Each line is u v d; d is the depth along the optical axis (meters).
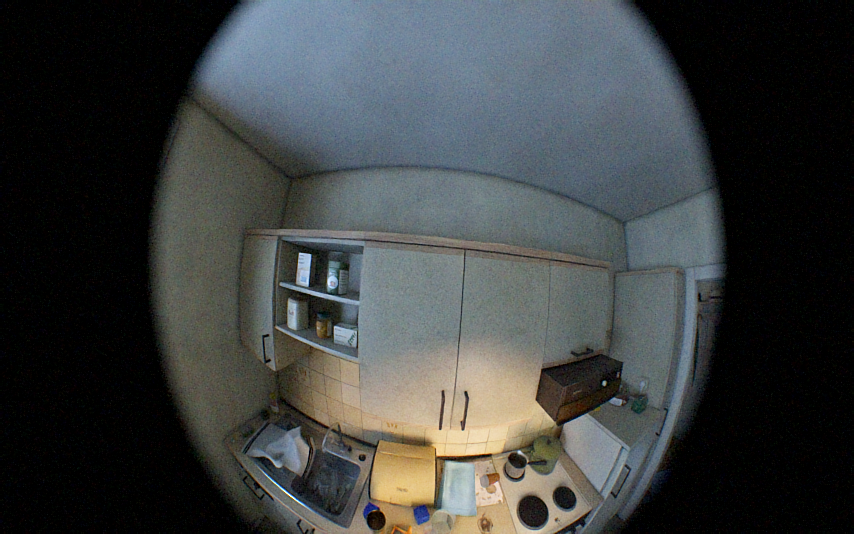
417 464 0.581
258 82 0.231
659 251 0.531
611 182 0.607
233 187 0.445
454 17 0.226
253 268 0.564
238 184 0.477
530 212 0.922
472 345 0.541
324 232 0.568
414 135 0.698
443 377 0.530
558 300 0.555
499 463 0.683
